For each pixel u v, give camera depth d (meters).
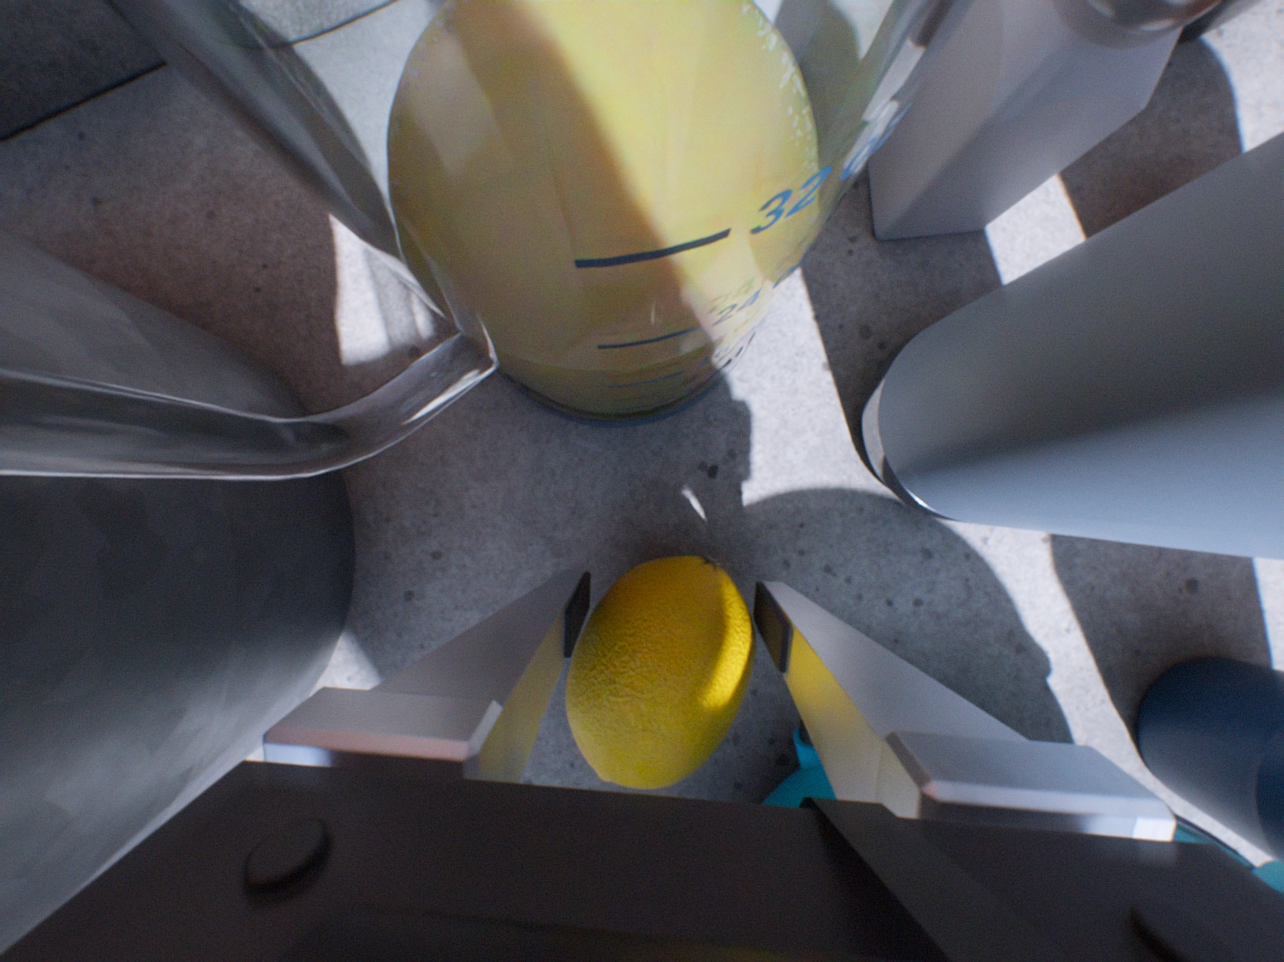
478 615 0.172
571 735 0.172
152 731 0.095
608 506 0.172
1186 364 0.066
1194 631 0.171
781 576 0.172
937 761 0.057
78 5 0.150
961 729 0.069
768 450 0.172
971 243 0.173
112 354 0.100
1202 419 0.066
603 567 0.172
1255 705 0.142
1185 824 0.109
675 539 0.172
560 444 0.172
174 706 0.099
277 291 0.173
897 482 0.154
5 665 0.068
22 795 0.073
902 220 0.158
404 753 0.056
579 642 0.138
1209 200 0.068
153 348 0.113
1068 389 0.085
